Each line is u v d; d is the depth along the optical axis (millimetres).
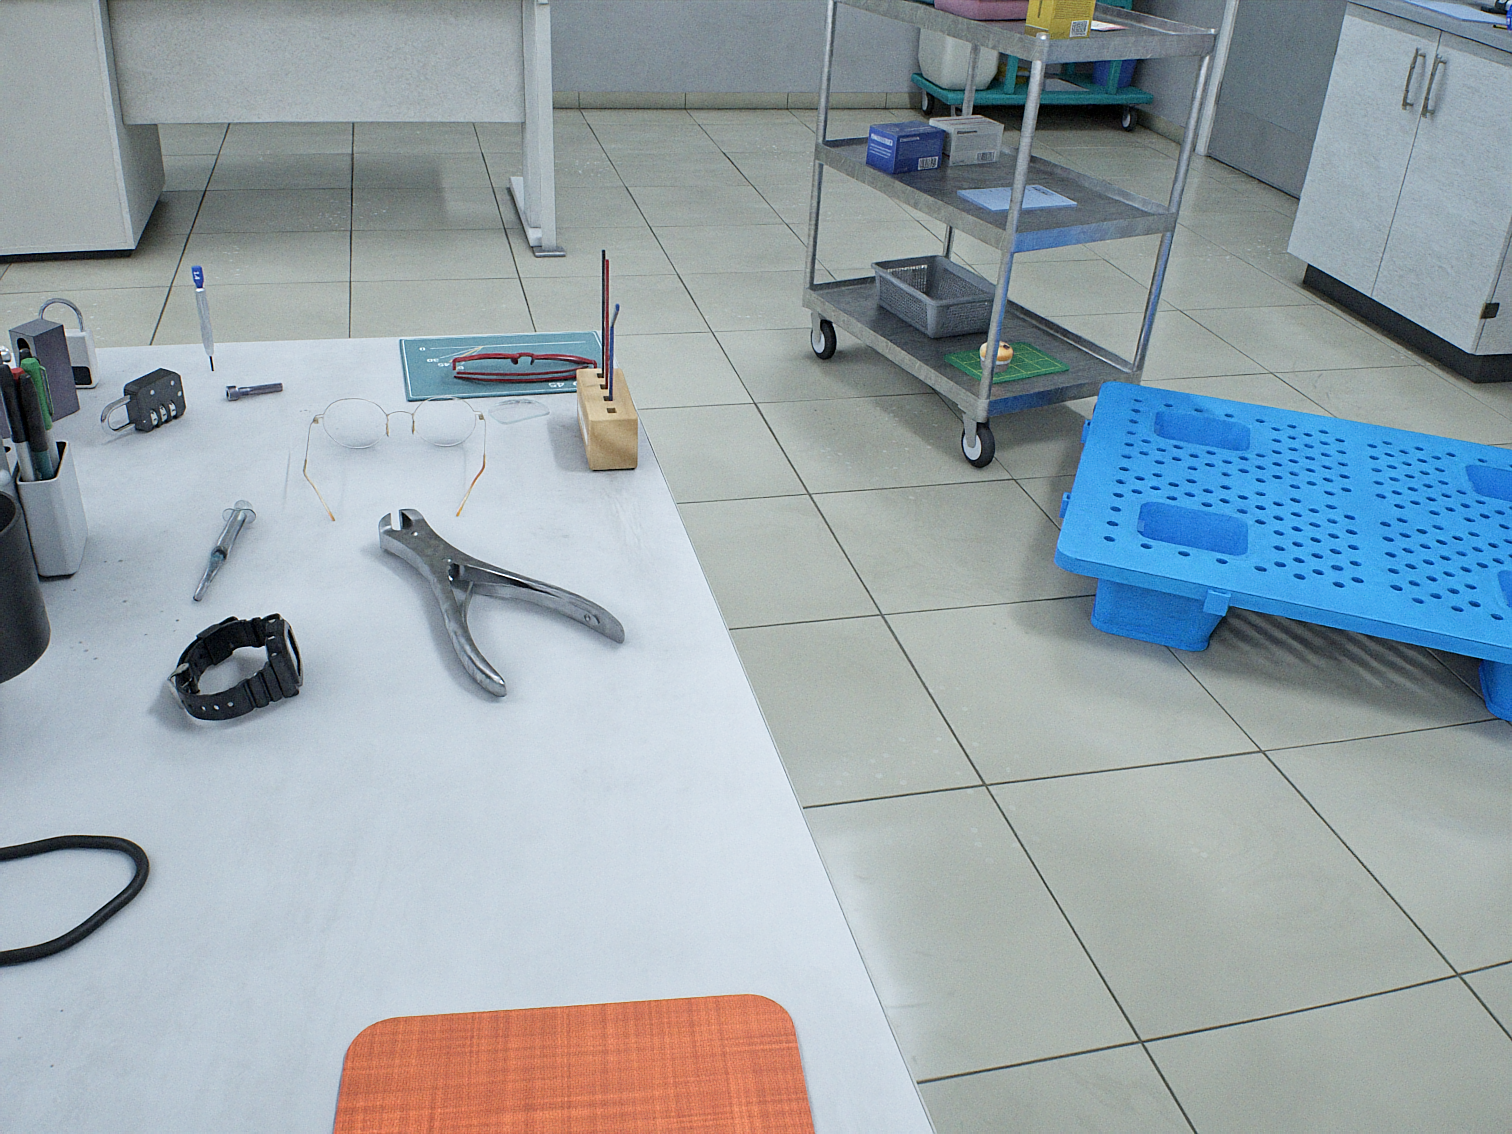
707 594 927
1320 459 2544
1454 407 3279
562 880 683
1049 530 2620
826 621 2290
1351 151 3705
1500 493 2570
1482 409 3279
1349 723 2120
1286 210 4783
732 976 635
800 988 631
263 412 1142
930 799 1902
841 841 1817
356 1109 559
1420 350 3607
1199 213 4684
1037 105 2442
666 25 5519
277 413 1142
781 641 2229
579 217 4264
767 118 5633
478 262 3826
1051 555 2534
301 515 993
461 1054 586
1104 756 2011
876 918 1699
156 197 4055
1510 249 3214
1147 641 2290
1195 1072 1521
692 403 3060
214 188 4304
